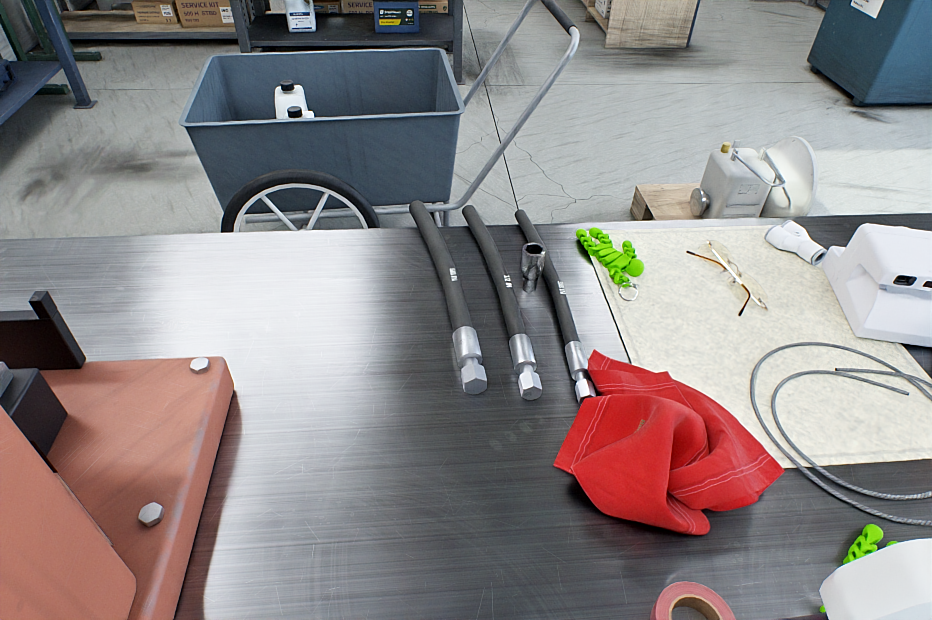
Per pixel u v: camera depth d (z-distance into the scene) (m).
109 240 0.835
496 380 0.661
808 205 2.072
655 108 3.355
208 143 1.750
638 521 0.529
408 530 0.531
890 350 0.706
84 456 0.521
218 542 0.519
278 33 3.460
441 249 0.796
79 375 0.588
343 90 2.221
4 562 0.298
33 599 0.318
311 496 0.553
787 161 2.082
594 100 3.417
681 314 0.744
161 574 0.451
